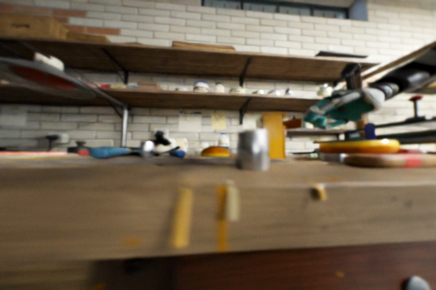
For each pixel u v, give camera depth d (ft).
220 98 2.075
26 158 0.688
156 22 2.614
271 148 0.839
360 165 0.382
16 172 0.270
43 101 2.243
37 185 0.173
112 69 2.424
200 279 0.261
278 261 0.276
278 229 0.178
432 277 0.302
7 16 1.921
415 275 0.299
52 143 2.320
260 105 2.386
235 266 0.268
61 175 0.241
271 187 0.181
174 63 2.248
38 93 1.925
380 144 0.521
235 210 0.169
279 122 0.843
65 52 2.007
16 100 2.204
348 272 0.287
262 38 2.789
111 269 0.275
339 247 0.289
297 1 3.346
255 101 2.194
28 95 1.998
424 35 3.135
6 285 0.286
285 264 0.277
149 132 2.473
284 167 0.374
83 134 2.368
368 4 3.058
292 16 2.878
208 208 0.172
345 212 0.187
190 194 0.171
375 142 0.529
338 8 3.452
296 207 0.182
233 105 2.393
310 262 0.281
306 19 2.898
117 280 0.275
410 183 0.200
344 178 0.227
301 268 0.279
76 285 0.296
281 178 0.224
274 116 0.850
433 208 0.199
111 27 2.545
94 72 2.460
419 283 0.288
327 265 0.284
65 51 1.986
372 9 3.067
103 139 2.401
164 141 0.847
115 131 2.427
